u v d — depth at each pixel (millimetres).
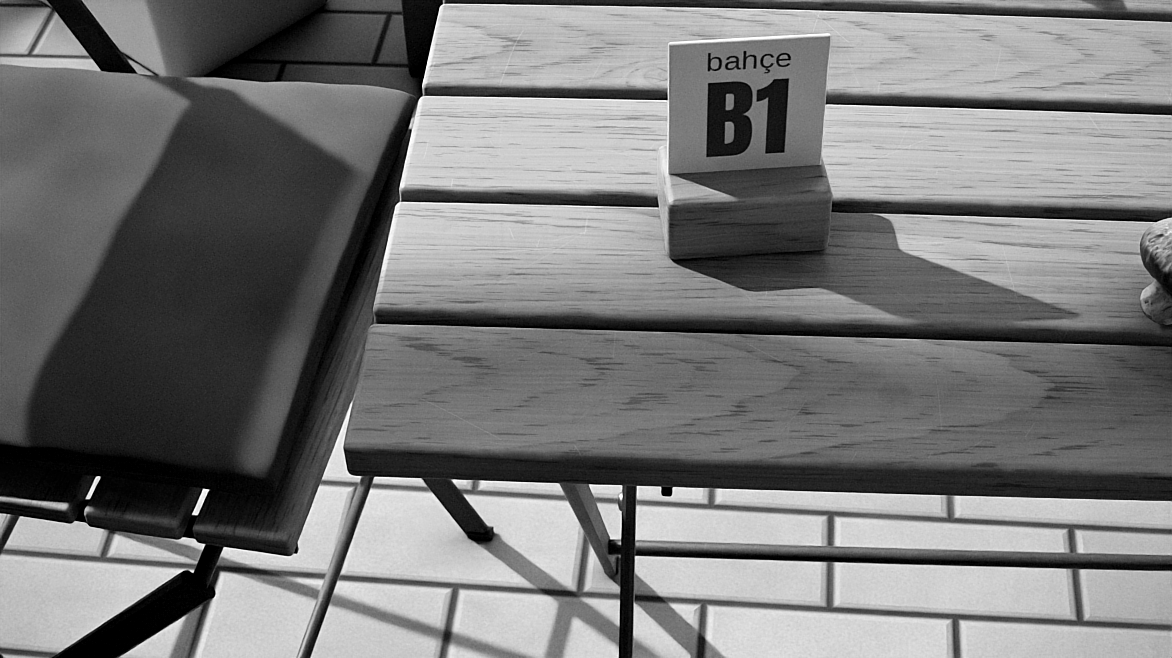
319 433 967
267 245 1020
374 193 1072
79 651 1007
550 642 1421
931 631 1417
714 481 601
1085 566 1306
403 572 1475
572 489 958
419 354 633
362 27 2027
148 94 1127
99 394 942
